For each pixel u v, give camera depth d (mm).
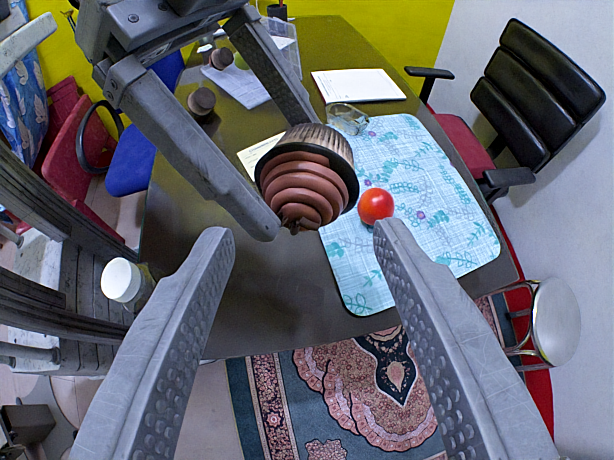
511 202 934
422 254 73
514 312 918
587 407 400
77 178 830
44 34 169
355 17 932
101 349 545
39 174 919
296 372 921
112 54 62
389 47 1105
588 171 489
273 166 135
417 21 949
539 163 616
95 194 1352
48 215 389
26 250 497
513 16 547
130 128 939
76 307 507
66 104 814
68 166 764
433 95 1339
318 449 765
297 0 822
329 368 927
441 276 62
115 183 798
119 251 696
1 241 1180
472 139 767
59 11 435
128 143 885
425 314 54
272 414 837
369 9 892
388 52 1135
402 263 71
